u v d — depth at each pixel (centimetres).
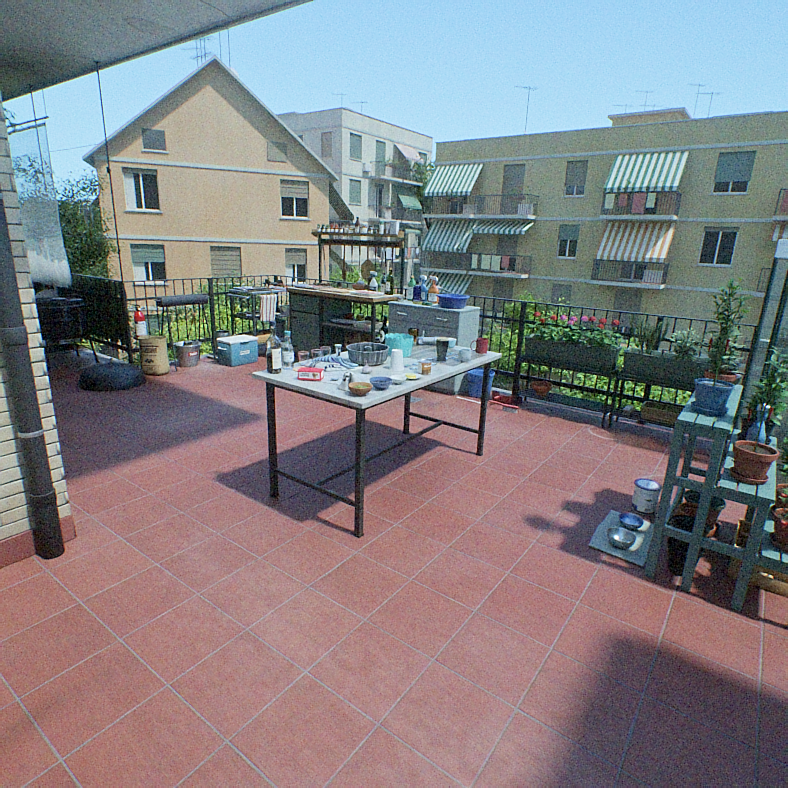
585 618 211.6
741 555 214.4
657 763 153.1
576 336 442.7
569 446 392.3
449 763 150.8
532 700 172.7
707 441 413.6
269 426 287.6
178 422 411.3
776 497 237.1
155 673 177.8
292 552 248.3
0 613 202.4
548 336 460.6
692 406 227.8
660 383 405.6
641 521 279.7
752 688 180.7
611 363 427.1
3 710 162.1
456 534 268.8
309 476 327.4
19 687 170.3
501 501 304.9
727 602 224.5
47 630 194.8
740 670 188.3
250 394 489.9
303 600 216.0
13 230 208.7
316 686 174.9
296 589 222.5
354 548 253.4
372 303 528.8
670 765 152.7
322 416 437.4
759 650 198.1
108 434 382.2
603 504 305.9
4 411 219.1
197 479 317.9
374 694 172.7
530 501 306.2
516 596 223.3
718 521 291.5
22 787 140.2
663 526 230.5
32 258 632.5
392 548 254.5
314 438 389.2
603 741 159.3
